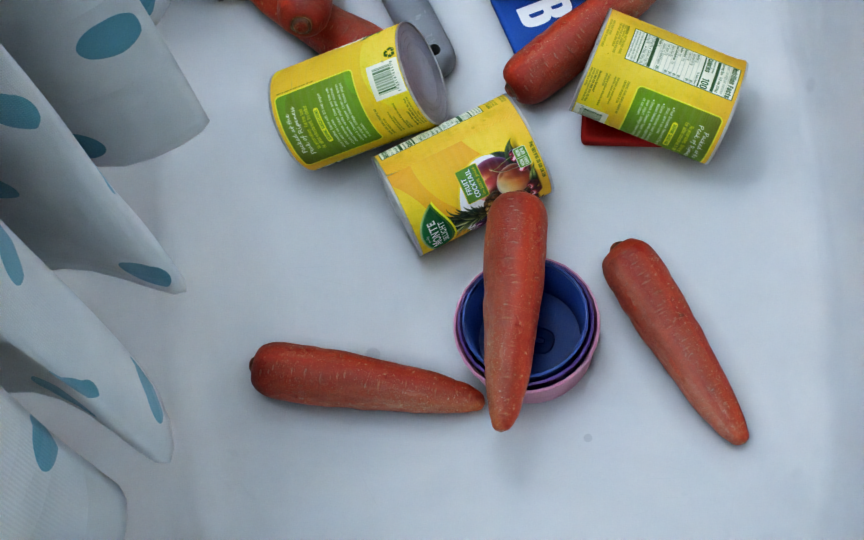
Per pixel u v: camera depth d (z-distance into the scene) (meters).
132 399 0.678
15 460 0.596
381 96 1.055
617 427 1.041
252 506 1.048
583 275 1.085
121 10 0.677
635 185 1.104
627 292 1.039
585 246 1.092
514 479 1.036
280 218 1.129
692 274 1.074
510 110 1.057
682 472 1.022
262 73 1.175
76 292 1.000
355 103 1.061
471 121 1.061
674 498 1.016
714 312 1.061
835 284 1.041
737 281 1.067
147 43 0.709
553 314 1.063
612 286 1.050
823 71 1.074
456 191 1.048
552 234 1.099
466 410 1.045
